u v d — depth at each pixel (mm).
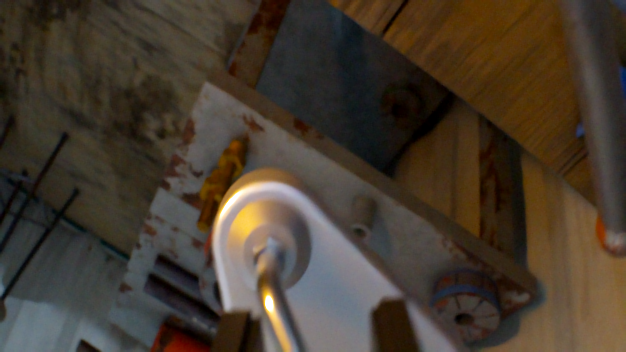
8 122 1978
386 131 1413
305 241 148
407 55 442
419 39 430
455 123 1338
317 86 1367
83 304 2238
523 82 432
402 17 420
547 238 863
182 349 982
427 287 796
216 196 640
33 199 2304
